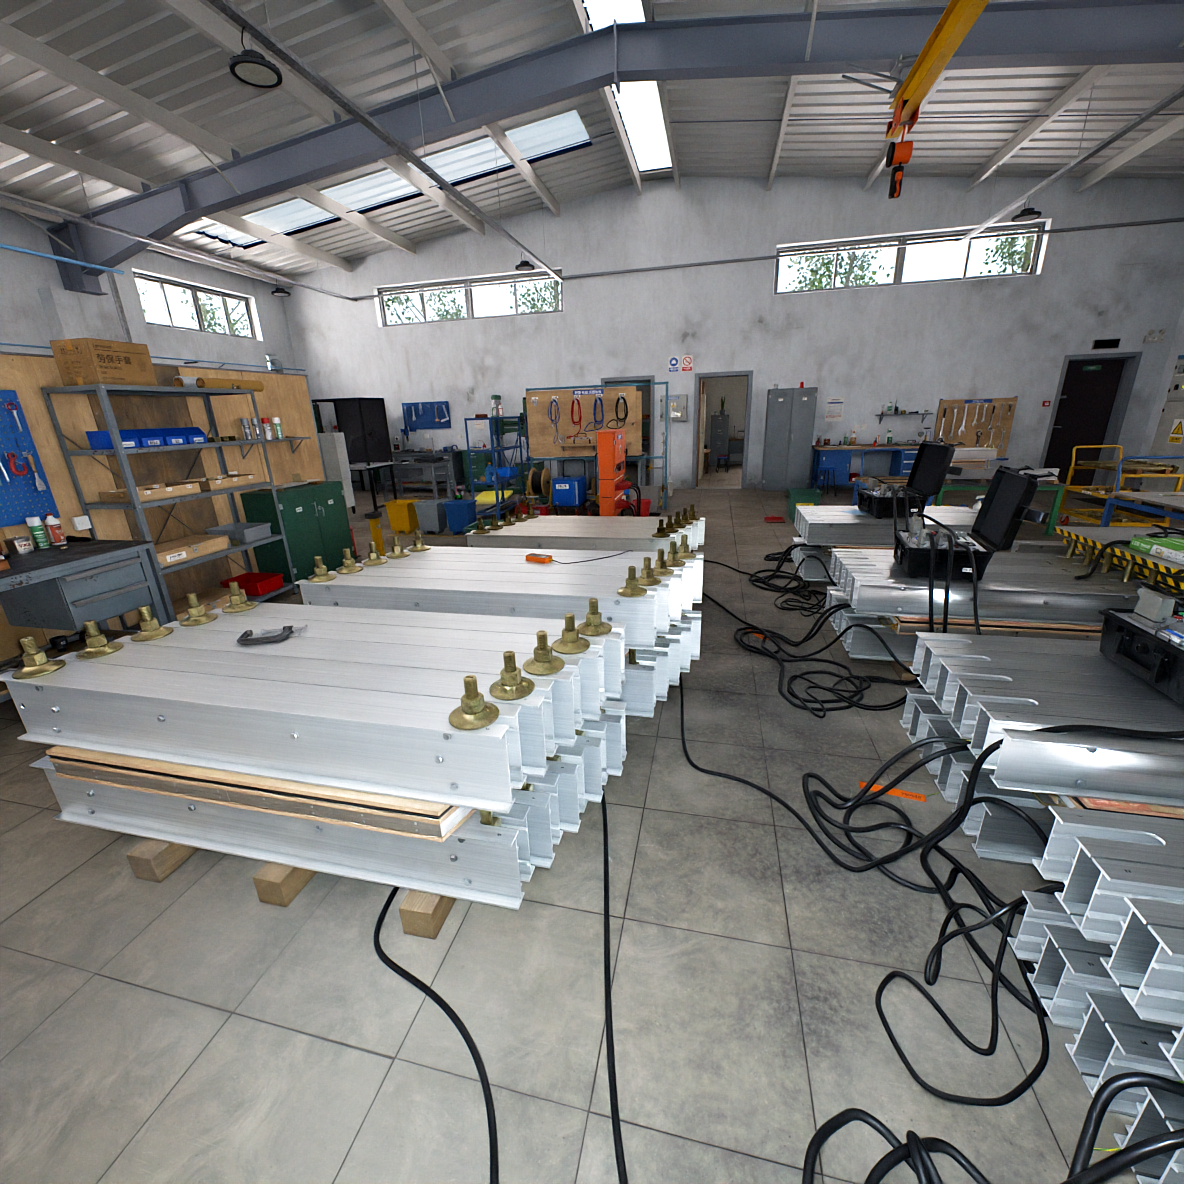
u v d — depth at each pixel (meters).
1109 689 1.810
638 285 9.567
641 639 2.455
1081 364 8.614
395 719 1.476
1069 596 2.758
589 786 2.025
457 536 7.055
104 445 3.478
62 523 3.530
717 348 9.603
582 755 1.894
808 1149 1.110
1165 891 1.105
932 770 2.123
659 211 9.122
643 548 3.969
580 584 2.581
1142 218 7.742
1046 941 1.292
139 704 1.721
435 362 10.882
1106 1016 1.104
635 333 9.837
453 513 7.027
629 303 9.696
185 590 4.391
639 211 9.190
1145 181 7.608
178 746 1.744
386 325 11.069
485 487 11.015
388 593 2.699
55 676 1.808
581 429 8.464
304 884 1.807
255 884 1.732
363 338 11.068
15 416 3.215
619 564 2.890
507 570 2.854
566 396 8.351
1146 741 1.532
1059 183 7.830
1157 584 2.812
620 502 6.049
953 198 8.167
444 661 1.816
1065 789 1.599
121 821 1.964
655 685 2.618
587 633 1.981
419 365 10.980
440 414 11.198
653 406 10.170
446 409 11.132
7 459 3.221
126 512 3.918
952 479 6.490
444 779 1.515
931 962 1.421
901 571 3.150
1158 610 1.840
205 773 1.673
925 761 1.917
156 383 3.708
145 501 3.641
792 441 9.470
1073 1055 1.183
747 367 9.591
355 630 2.113
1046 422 8.821
